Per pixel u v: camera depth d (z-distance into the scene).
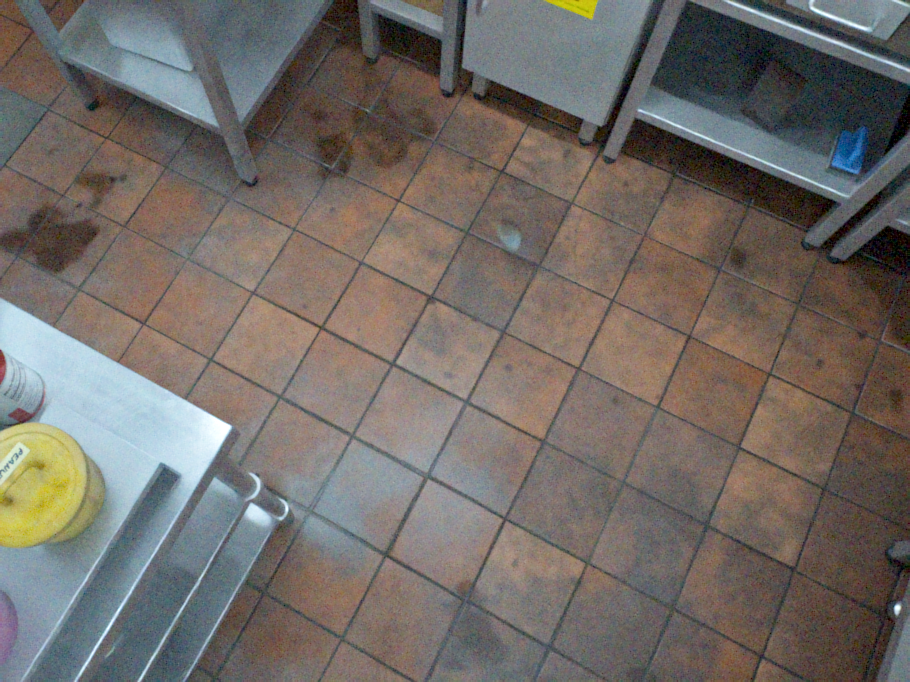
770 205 1.984
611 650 1.661
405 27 2.204
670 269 1.936
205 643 1.562
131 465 0.892
